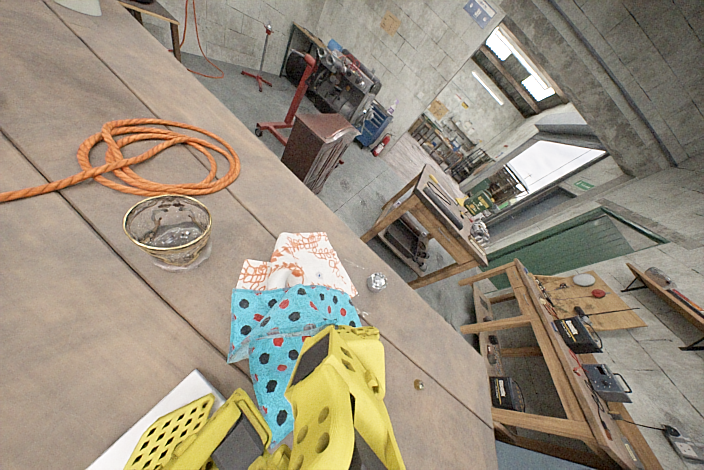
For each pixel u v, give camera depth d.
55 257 0.176
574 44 1.726
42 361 0.140
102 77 0.318
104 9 0.417
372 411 0.075
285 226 0.398
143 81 0.372
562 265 2.686
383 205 2.409
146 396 0.166
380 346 0.119
